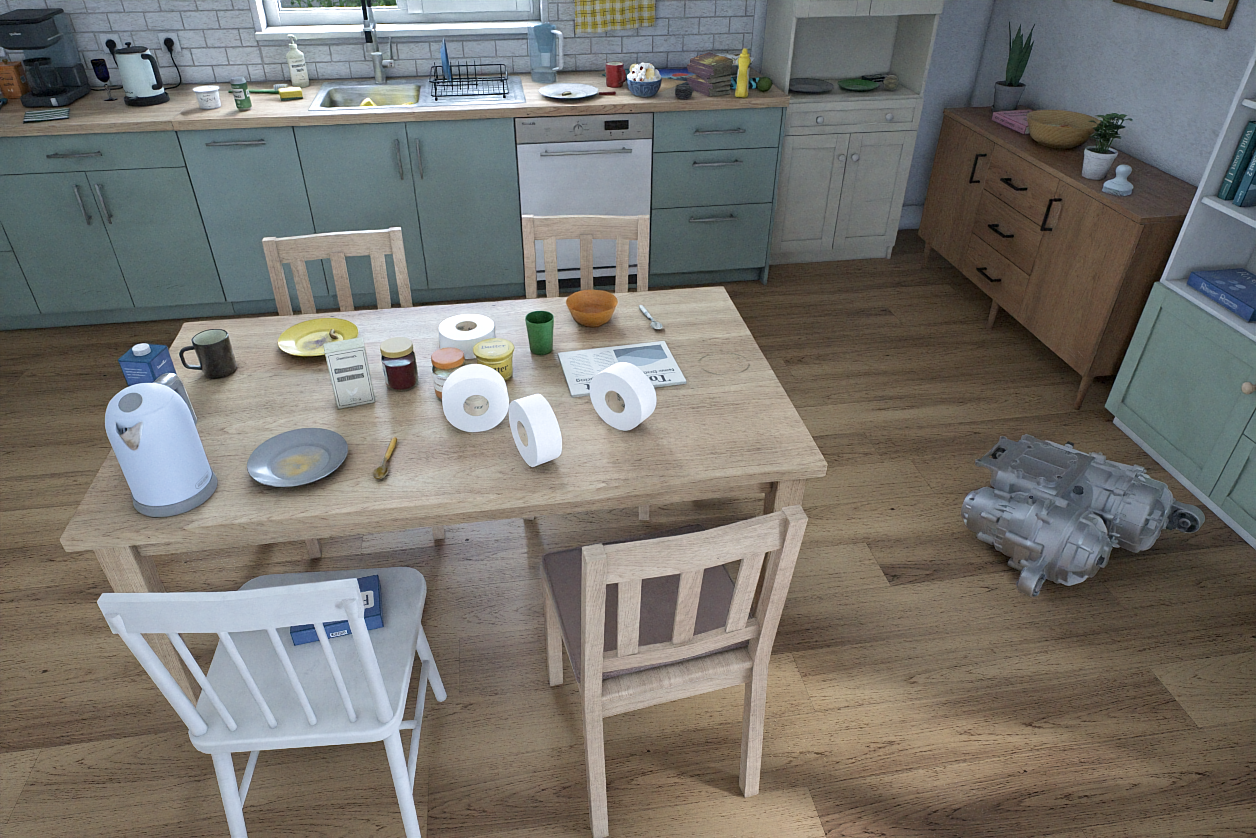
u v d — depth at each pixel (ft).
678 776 6.436
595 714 5.423
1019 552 7.900
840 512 8.980
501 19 12.918
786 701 7.001
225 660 5.503
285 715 5.158
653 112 11.772
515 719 6.850
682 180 12.349
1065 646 7.488
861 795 6.311
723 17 13.008
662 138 11.948
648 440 5.914
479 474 5.591
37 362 11.514
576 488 5.473
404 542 8.576
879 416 10.487
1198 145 9.863
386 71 12.688
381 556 8.407
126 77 11.150
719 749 6.628
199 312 12.559
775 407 6.265
